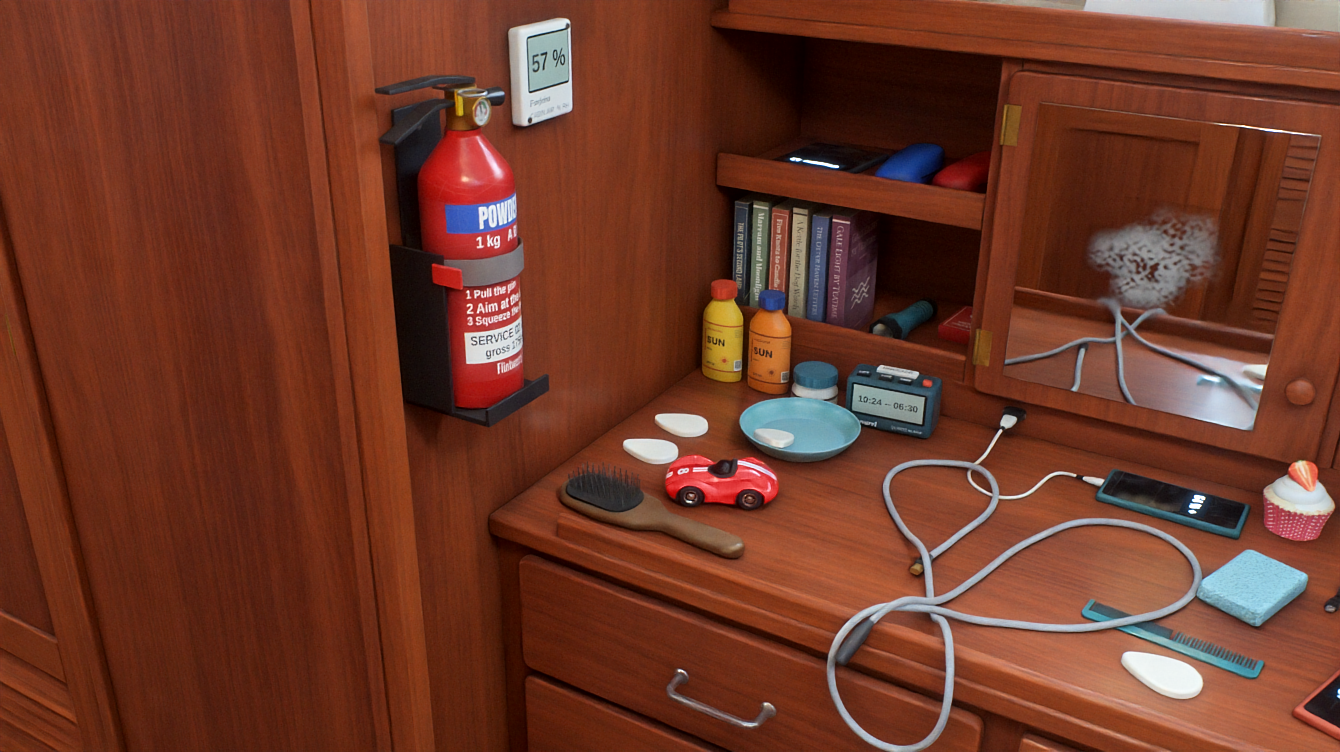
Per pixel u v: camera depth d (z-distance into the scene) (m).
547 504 1.354
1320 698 1.053
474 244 1.071
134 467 1.377
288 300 1.135
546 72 1.217
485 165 1.059
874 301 1.788
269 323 1.161
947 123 1.694
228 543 1.333
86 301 1.308
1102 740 1.032
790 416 1.544
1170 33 1.254
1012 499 1.373
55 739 1.754
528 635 1.361
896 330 1.605
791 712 1.198
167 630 1.470
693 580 1.214
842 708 1.138
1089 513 1.347
